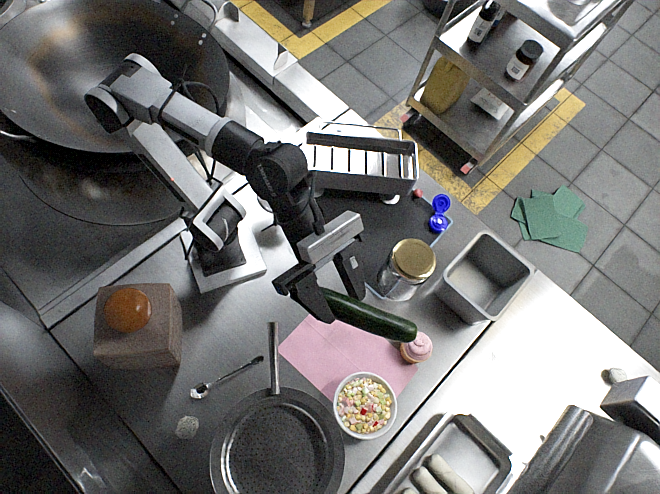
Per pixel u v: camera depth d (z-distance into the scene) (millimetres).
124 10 1103
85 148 946
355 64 2365
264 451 759
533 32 1901
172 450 833
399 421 904
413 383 937
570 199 2152
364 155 1040
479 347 986
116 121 643
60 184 920
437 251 1068
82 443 513
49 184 924
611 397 463
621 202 2224
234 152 600
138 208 989
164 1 1382
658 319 1991
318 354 936
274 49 1251
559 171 2253
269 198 609
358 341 958
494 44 1842
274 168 585
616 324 1955
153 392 868
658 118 2490
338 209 1075
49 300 956
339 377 923
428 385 940
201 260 924
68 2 1053
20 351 587
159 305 804
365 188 1034
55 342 866
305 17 2371
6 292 819
